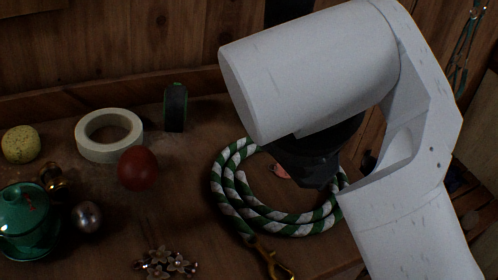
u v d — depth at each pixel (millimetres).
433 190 181
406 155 225
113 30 565
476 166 1332
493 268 1277
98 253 411
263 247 458
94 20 538
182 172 540
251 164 575
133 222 457
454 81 954
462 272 171
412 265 175
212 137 612
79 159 527
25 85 548
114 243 427
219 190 503
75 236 423
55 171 462
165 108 577
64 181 449
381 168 238
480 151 1304
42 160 511
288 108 194
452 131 186
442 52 1010
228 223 480
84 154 527
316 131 244
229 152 569
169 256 427
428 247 173
